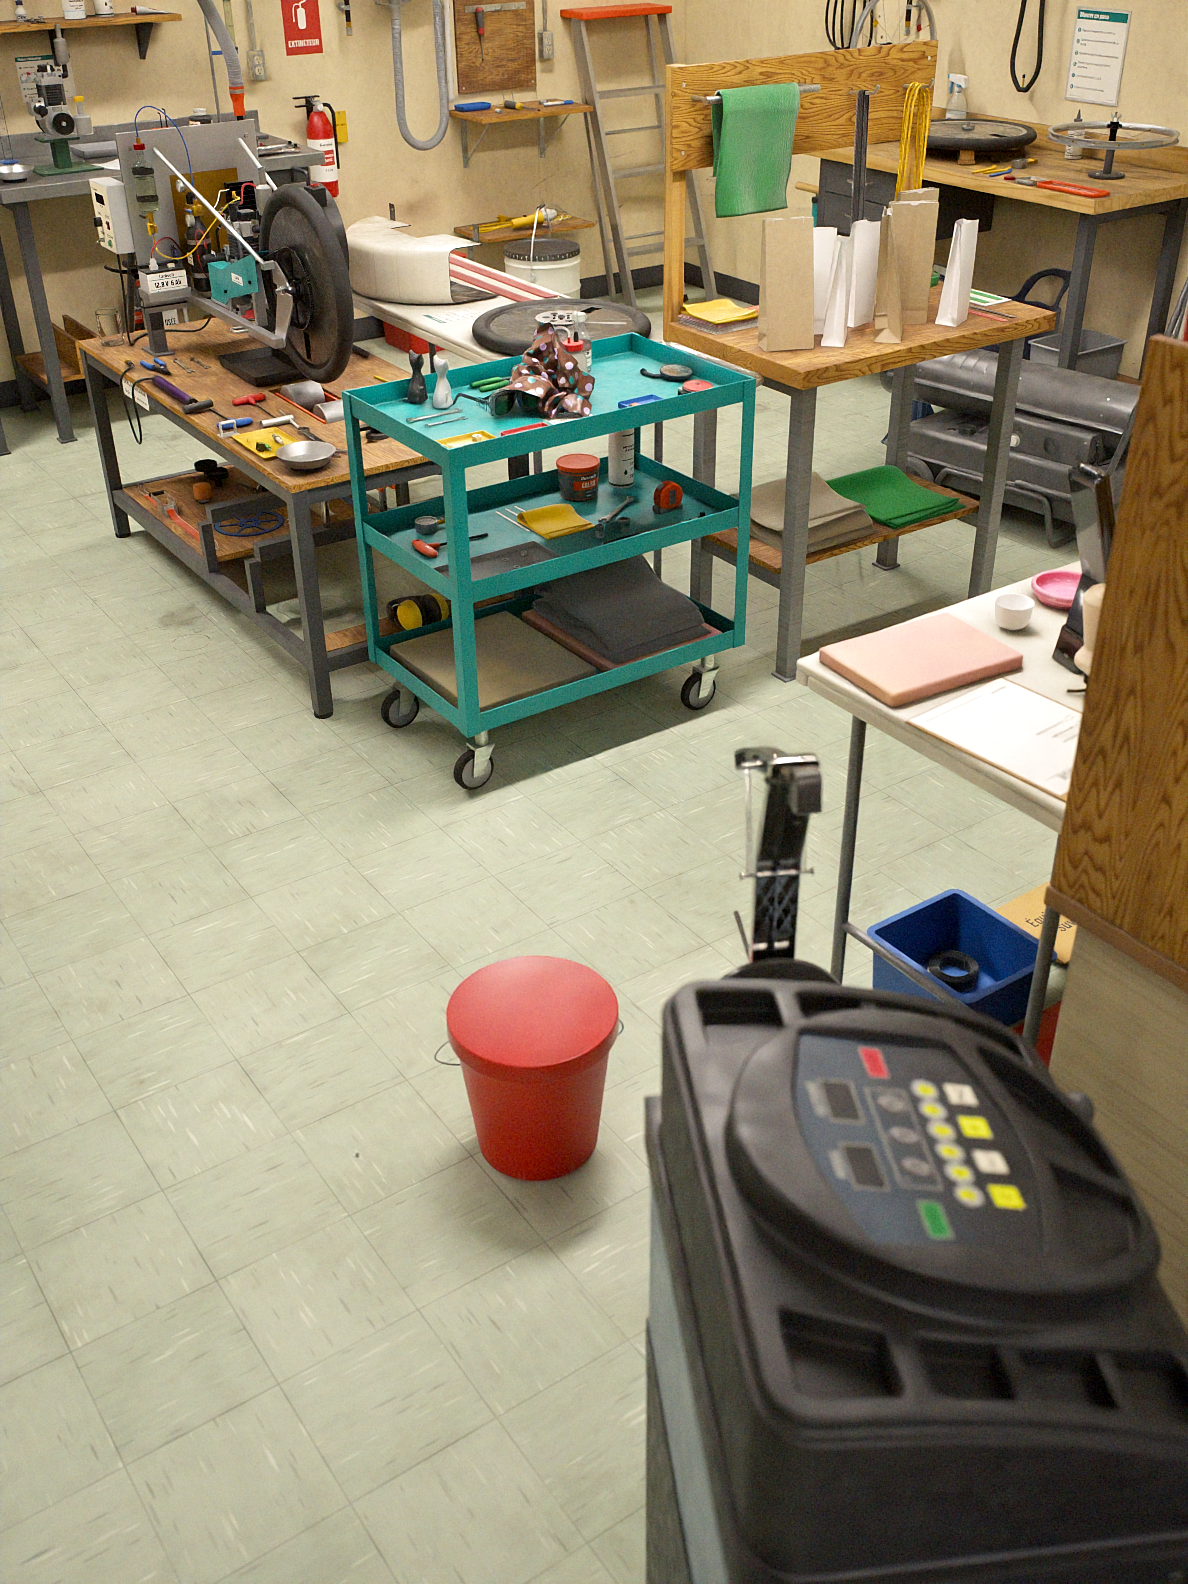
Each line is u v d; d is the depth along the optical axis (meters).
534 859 3.332
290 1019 2.888
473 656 3.339
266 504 4.262
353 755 3.718
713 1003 1.402
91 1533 2.014
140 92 5.821
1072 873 1.923
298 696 3.977
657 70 6.913
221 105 6.011
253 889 3.247
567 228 6.801
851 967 3.004
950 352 3.764
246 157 4.349
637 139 7.145
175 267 4.301
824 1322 1.090
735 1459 1.116
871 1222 1.121
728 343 3.714
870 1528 1.065
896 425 4.395
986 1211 1.159
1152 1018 1.912
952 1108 1.257
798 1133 1.184
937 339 3.726
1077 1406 1.059
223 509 4.195
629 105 7.043
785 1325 1.101
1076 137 5.378
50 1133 2.639
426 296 4.402
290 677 4.067
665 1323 1.513
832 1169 1.162
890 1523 1.065
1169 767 1.743
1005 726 2.306
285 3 5.981
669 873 3.282
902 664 2.434
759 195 3.749
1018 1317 1.103
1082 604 2.439
